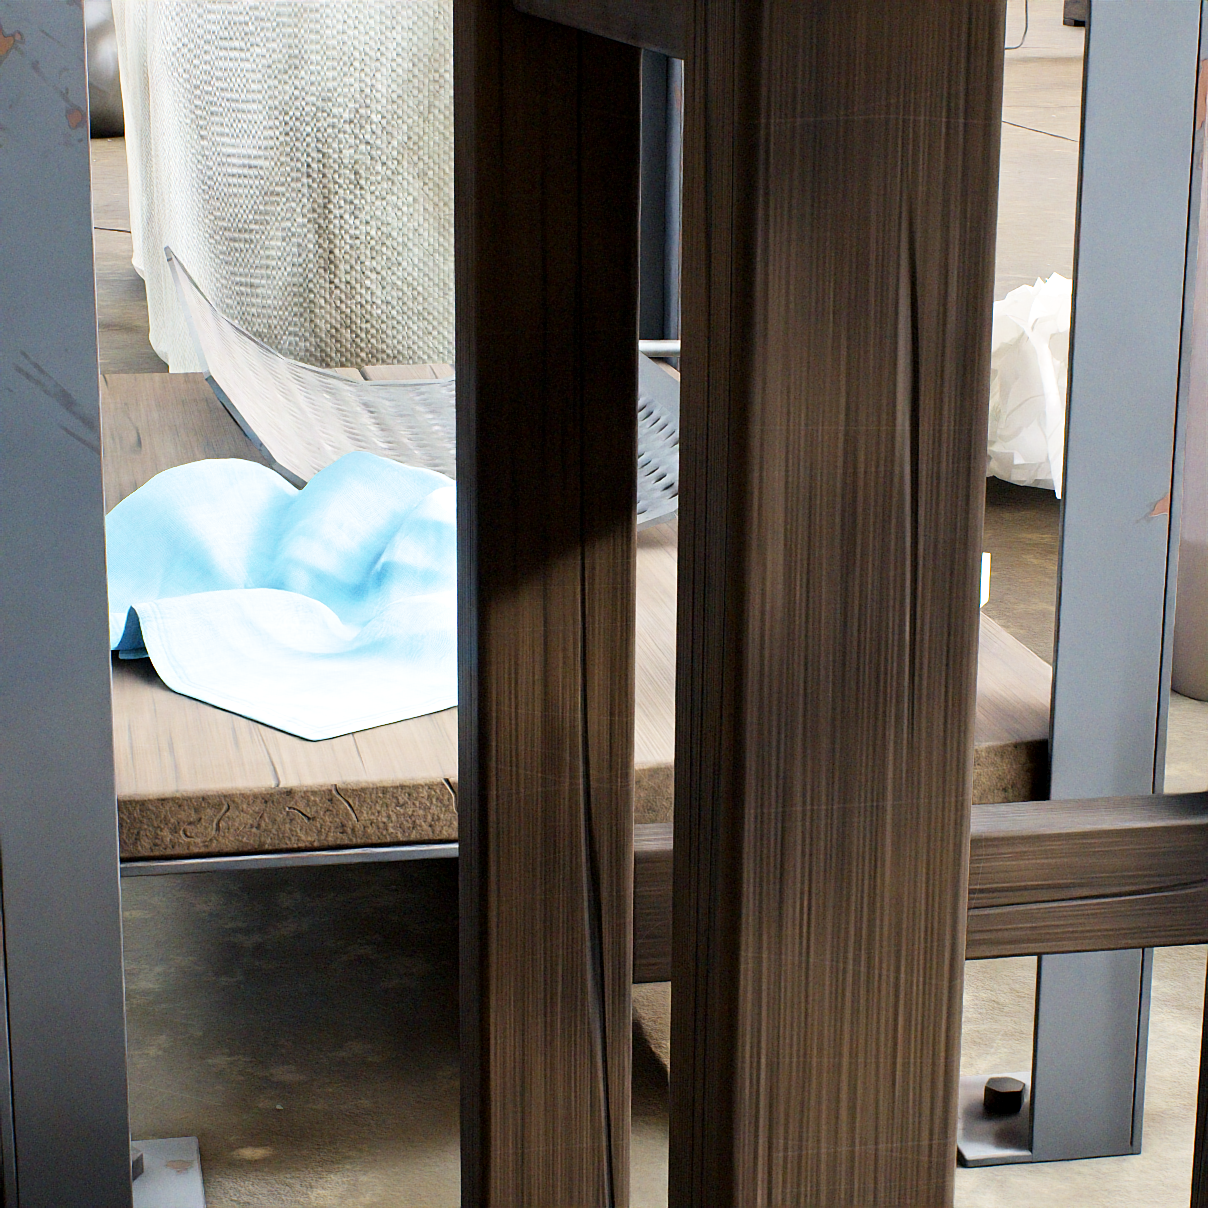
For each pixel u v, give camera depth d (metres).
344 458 1.020
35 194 0.748
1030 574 1.632
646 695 0.900
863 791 0.401
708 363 0.397
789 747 0.397
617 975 0.666
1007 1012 1.002
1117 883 0.695
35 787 0.790
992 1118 0.907
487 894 0.655
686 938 0.429
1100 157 0.802
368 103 1.608
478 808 0.651
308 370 1.418
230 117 1.647
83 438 0.767
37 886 0.797
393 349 1.658
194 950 1.054
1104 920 0.697
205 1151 0.889
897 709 0.399
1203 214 1.339
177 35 1.671
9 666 0.779
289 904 1.102
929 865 0.406
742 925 0.403
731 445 0.387
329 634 0.958
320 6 1.602
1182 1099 0.931
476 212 0.614
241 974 1.032
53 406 0.763
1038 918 0.693
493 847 0.652
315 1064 0.954
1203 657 1.377
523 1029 0.665
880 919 0.407
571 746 0.649
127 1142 0.823
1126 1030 0.878
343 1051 0.965
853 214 0.379
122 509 0.989
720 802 0.402
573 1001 0.666
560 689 0.645
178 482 1.000
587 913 0.661
